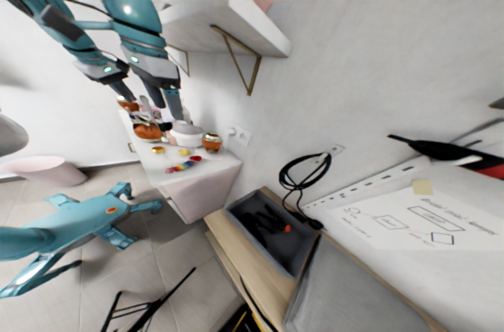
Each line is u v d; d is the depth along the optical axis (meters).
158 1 0.493
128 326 0.498
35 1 0.193
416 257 0.228
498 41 0.113
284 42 0.211
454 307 0.218
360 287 0.247
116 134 0.979
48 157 0.831
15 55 0.528
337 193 0.275
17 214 0.706
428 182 0.177
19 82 0.581
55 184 0.848
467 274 0.190
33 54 0.547
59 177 0.825
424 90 0.151
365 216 0.259
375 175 0.212
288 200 0.425
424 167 0.169
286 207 0.395
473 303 0.198
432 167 0.171
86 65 0.281
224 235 0.272
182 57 0.540
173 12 0.218
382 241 0.253
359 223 0.273
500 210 0.148
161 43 0.175
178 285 0.528
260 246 0.239
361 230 0.276
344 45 0.183
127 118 0.592
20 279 0.419
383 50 0.160
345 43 0.181
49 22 0.129
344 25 0.175
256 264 0.241
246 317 0.552
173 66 0.196
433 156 0.143
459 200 0.164
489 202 0.151
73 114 0.761
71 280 0.558
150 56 0.173
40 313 0.476
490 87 0.124
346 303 0.219
